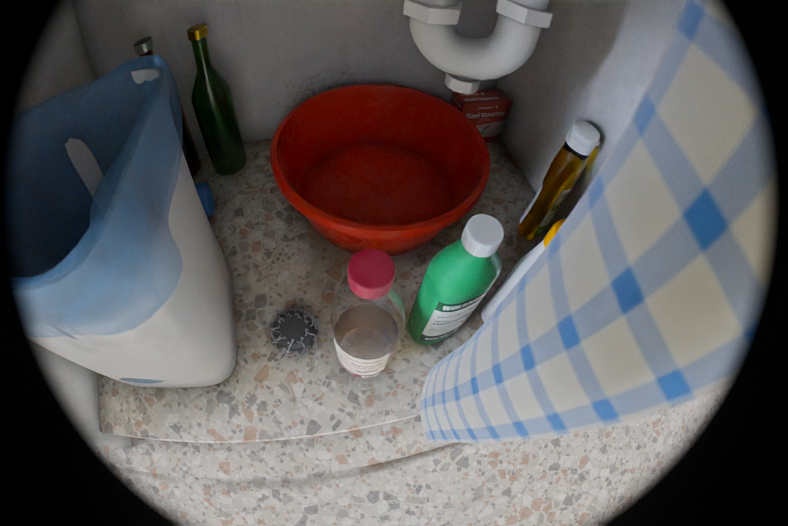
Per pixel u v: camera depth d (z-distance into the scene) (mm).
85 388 285
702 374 60
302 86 619
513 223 597
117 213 156
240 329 431
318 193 598
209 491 326
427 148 667
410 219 579
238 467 367
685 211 70
